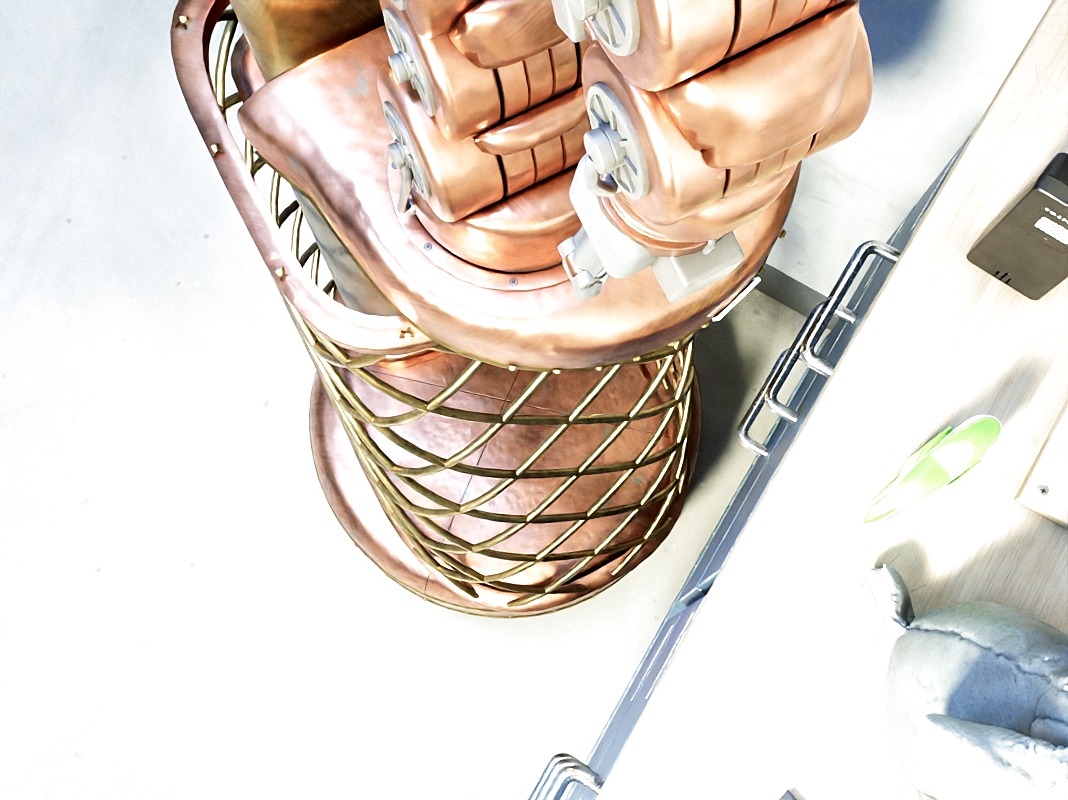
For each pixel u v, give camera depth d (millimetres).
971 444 779
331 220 834
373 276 832
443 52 605
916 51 1169
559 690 1670
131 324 1804
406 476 1155
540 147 688
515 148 664
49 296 1814
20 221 1845
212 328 1805
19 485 1738
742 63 356
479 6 581
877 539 825
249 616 1692
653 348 833
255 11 820
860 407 850
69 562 1710
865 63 389
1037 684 658
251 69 977
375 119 817
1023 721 657
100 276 1824
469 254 767
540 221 722
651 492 1357
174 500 1735
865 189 1423
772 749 787
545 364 827
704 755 786
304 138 821
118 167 1871
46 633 1684
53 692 1664
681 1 321
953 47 1138
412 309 813
